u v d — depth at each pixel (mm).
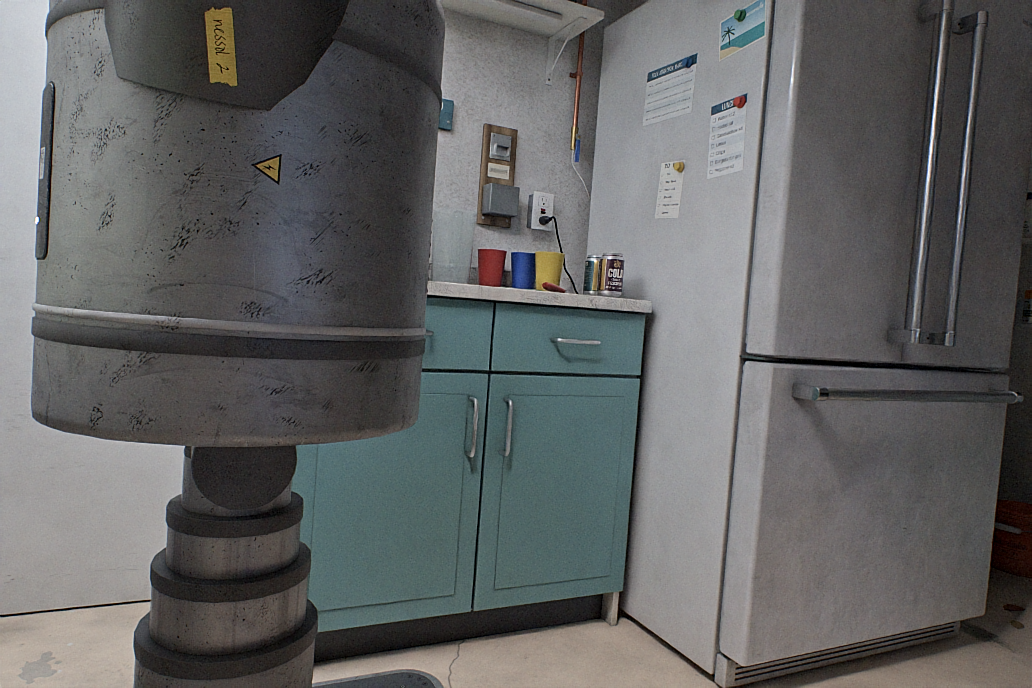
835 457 1592
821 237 1523
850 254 1566
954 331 1640
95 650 1560
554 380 1722
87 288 513
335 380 555
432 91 639
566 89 2162
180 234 502
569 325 1730
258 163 511
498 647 1713
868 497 1653
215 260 506
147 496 1794
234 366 514
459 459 1621
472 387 1626
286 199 521
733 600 1545
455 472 1619
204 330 507
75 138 517
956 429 1786
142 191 501
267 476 629
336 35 531
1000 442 1877
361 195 559
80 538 1735
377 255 577
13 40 1605
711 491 1625
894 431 1678
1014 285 1860
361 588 1538
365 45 548
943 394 1640
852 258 1570
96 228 510
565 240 2198
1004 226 1818
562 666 1644
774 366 1489
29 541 1688
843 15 1505
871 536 1667
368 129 559
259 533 637
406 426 644
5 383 1644
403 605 1588
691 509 1684
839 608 1635
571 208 2199
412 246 623
